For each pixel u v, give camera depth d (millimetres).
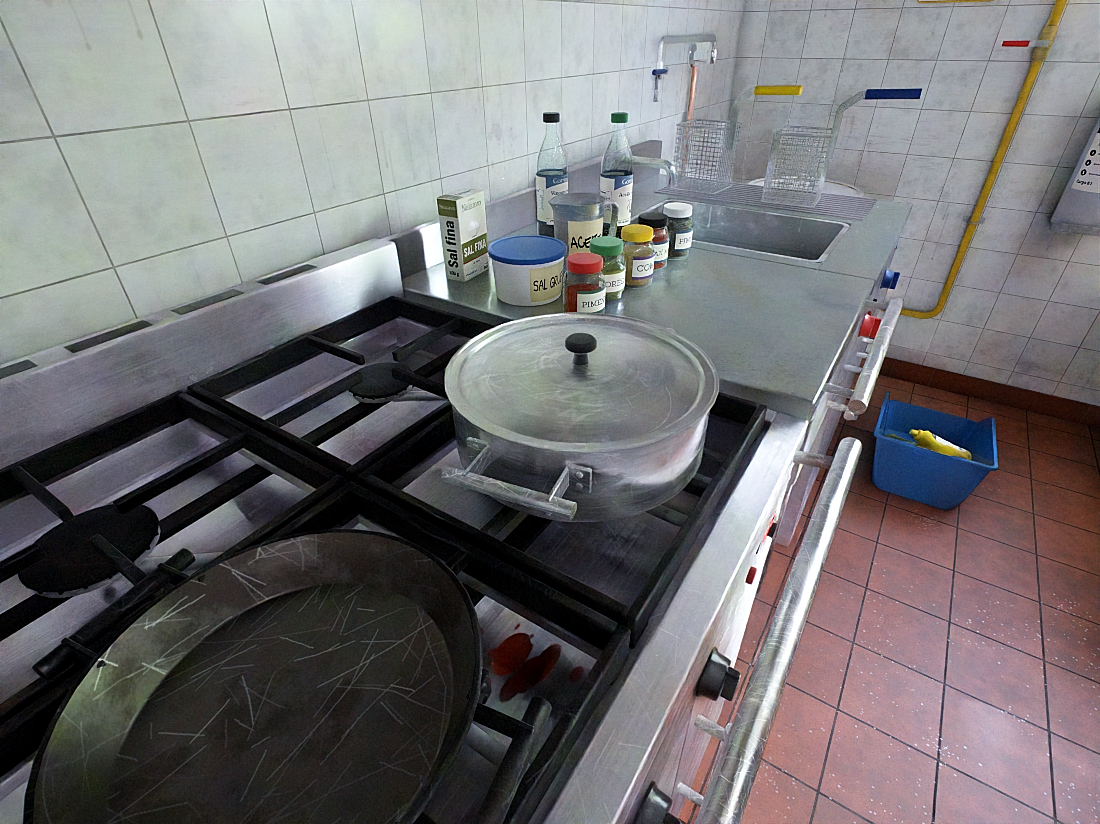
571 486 508
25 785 441
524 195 1322
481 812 309
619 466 504
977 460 1828
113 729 371
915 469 1795
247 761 363
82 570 532
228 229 814
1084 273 1991
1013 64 1844
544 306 969
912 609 1507
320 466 616
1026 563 1634
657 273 1096
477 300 993
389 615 453
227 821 335
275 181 851
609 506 530
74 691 361
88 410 677
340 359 981
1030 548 1680
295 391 923
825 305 963
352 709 390
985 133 1960
